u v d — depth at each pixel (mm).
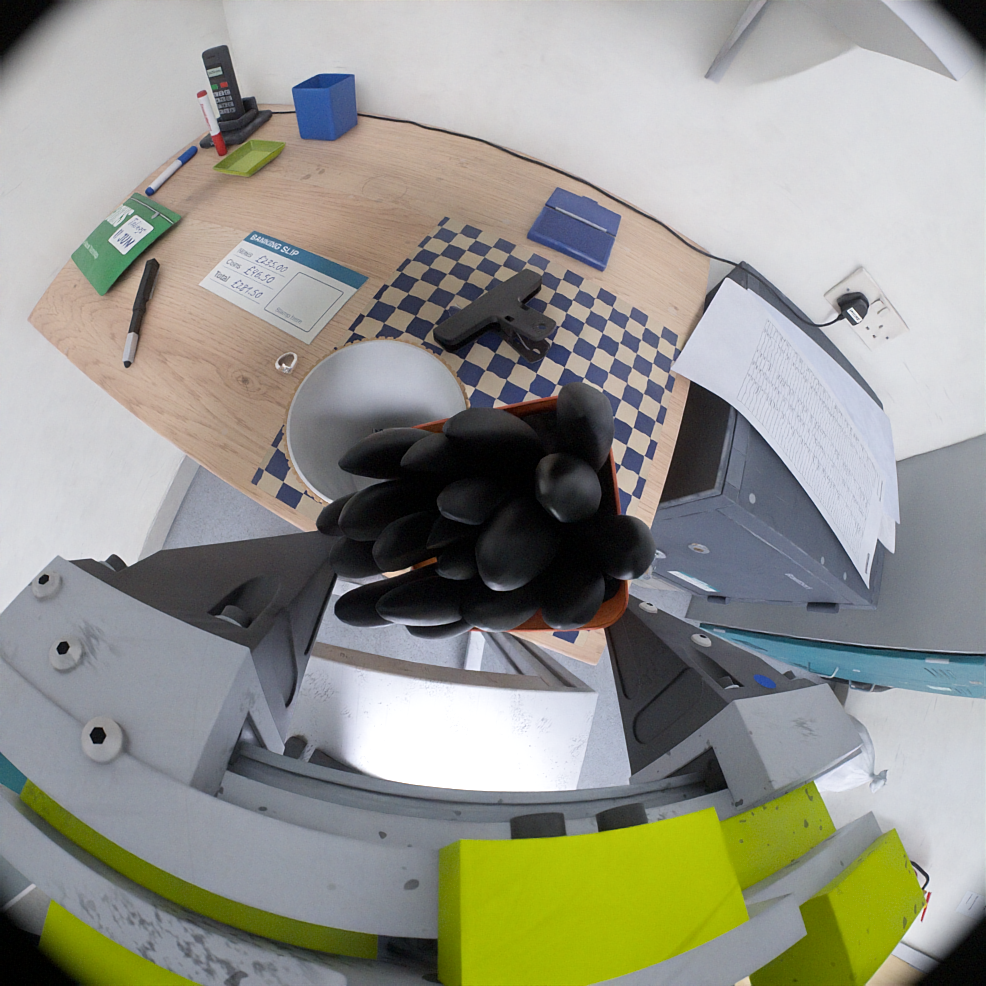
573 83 284
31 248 176
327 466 225
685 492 361
